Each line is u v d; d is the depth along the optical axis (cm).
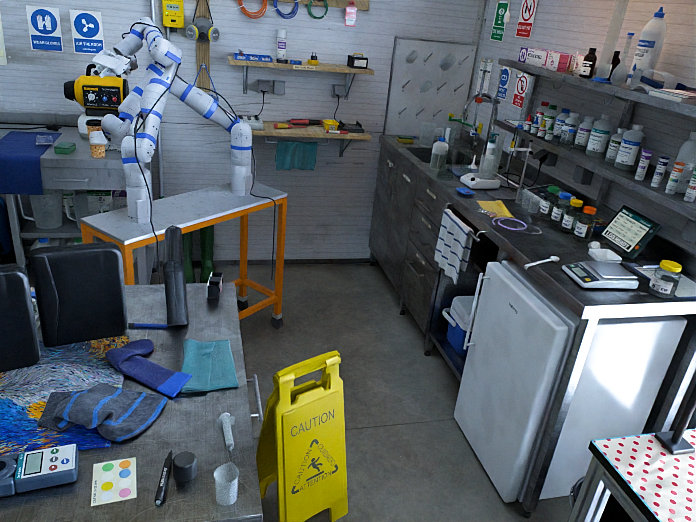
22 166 246.5
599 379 187.1
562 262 193.1
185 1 294.8
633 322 179.9
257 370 268.1
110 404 118.6
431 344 290.2
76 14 285.5
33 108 299.6
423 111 350.2
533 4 284.1
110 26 291.6
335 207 366.2
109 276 137.5
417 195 293.4
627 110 217.8
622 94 192.3
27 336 127.3
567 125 241.4
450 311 274.4
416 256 296.1
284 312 319.2
